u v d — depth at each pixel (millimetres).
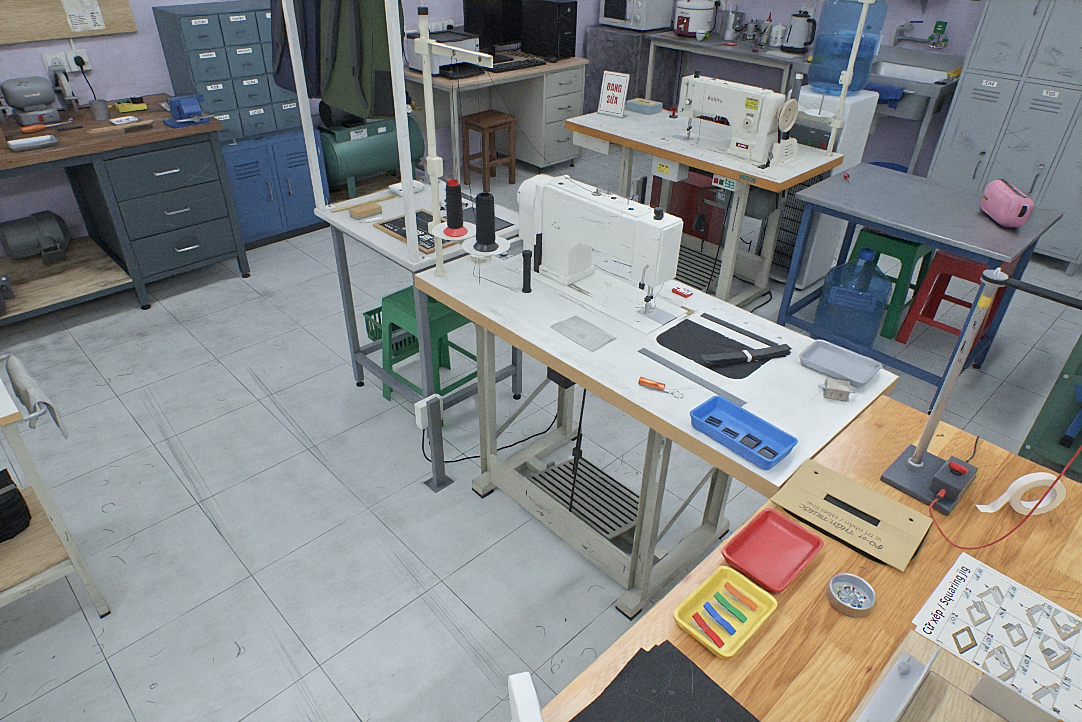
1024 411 2820
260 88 3648
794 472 1381
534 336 1785
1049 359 3146
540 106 4737
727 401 1513
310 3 2156
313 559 2129
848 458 1419
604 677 1012
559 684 1808
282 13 2263
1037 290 1103
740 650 1052
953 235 2480
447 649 1885
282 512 2286
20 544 1855
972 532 1259
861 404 1572
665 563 2080
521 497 2238
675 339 1785
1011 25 3617
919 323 3391
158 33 3504
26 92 3030
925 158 4568
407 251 2189
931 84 3925
